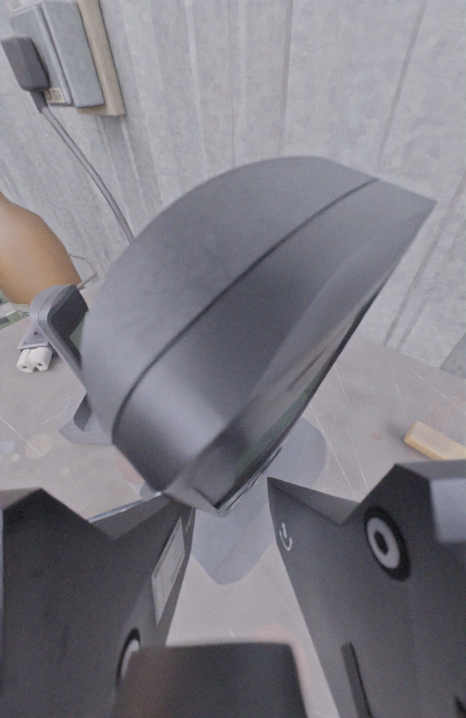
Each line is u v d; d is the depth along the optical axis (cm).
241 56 34.4
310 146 33.5
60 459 28.6
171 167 52.1
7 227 57.0
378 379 33.3
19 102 75.0
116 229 80.0
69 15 42.1
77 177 78.3
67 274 68.3
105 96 49.7
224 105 39.6
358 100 29.8
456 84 24.9
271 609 19.9
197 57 38.2
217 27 34.6
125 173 63.3
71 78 45.4
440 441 24.9
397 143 29.4
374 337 45.3
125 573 5.0
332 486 25.3
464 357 36.3
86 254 106.3
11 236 57.3
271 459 8.4
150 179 54.4
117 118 54.3
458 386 31.9
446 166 28.3
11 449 29.7
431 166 29.1
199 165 47.9
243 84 36.2
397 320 40.7
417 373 33.6
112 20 43.4
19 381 36.4
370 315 43.5
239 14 32.0
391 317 41.4
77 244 103.3
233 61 35.1
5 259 58.8
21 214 59.1
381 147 30.8
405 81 26.5
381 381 33.0
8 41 41.7
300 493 7.3
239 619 19.6
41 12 40.3
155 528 6.3
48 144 77.6
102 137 60.6
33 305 20.3
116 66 47.9
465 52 23.6
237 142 41.0
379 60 27.1
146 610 5.7
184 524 8.2
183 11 35.6
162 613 6.4
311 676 17.6
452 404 30.4
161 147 49.8
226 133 41.8
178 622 19.7
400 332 41.3
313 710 16.7
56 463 28.3
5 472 28.0
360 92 29.4
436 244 32.3
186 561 8.1
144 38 40.5
